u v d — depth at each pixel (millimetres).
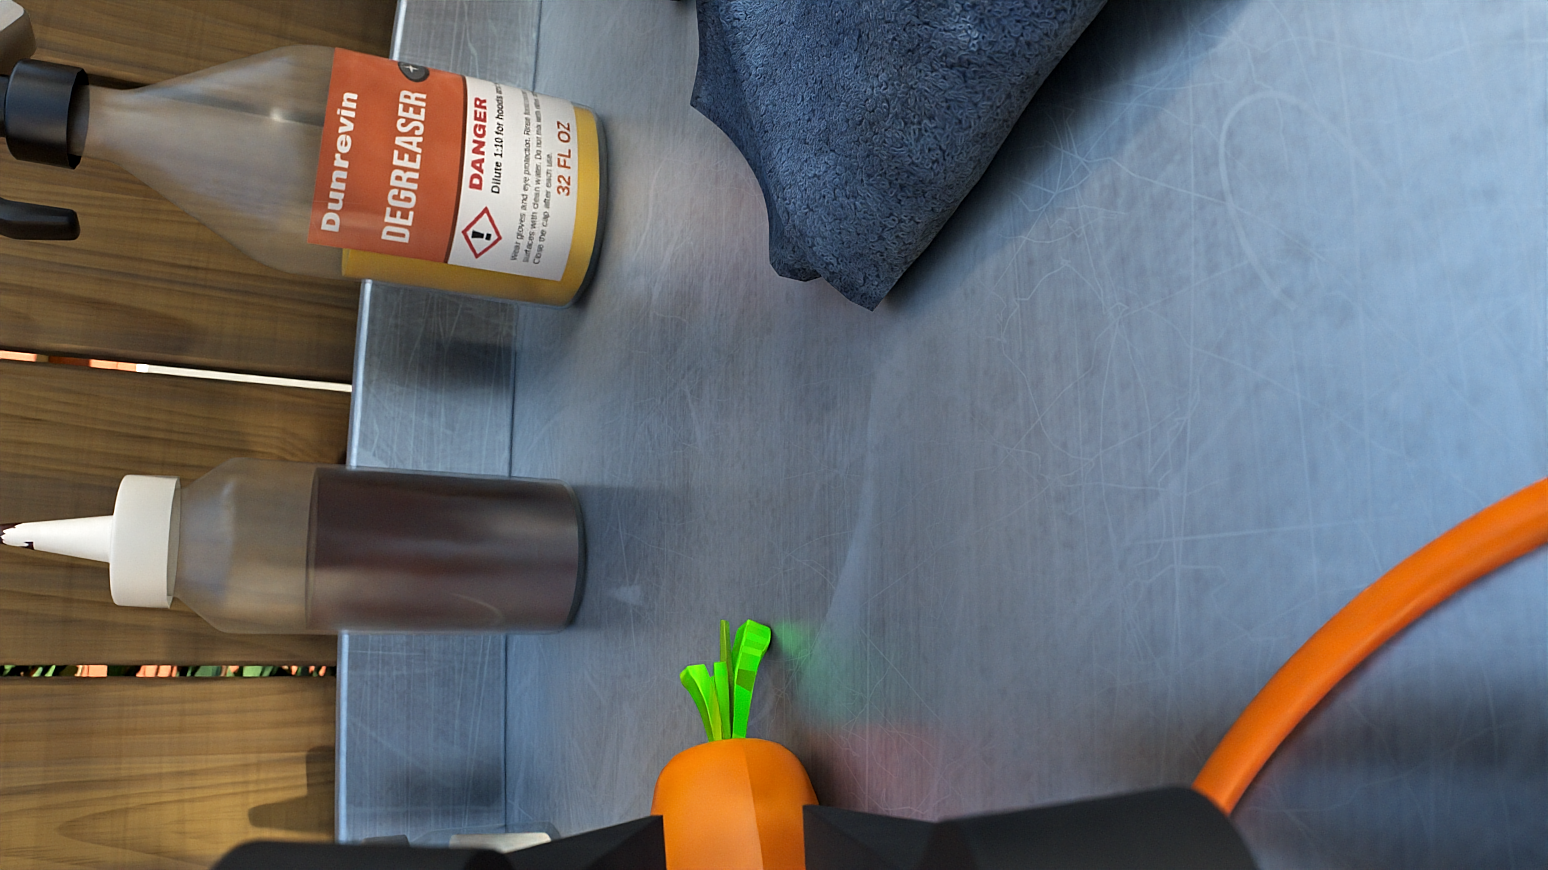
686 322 287
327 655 425
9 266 374
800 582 218
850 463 205
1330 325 113
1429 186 102
